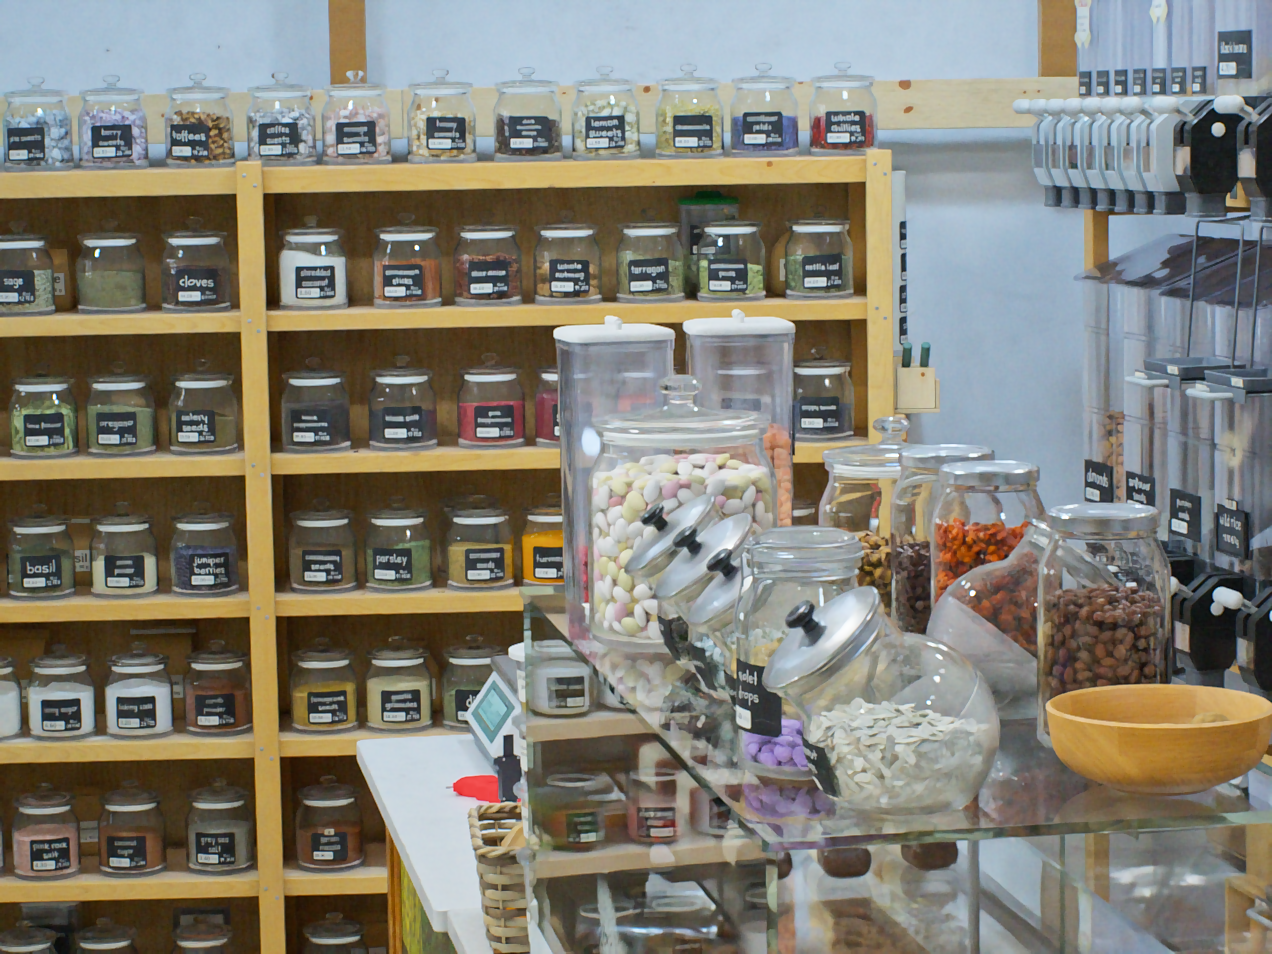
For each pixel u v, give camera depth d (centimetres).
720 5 615.2
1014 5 617.5
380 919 622.9
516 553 622.0
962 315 623.6
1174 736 242.8
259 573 587.8
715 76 616.6
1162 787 245.5
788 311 589.0
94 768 623.2
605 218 615.7
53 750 592.3
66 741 594.8
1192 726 242.8
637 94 603.7
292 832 623.4
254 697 590.2
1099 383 595.3
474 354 617.5
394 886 512.7
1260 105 497.3
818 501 623.4
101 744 592.5
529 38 614.4
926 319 623.4
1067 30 607.8
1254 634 498.7
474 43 614.1
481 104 602.7
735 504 316.5
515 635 623.8
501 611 623.2
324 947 629.0
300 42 612.7
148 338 614.6
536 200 614.8
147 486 617.7
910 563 312.9
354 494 619.5
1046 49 608.0
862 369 617.8
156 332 584.7
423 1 612.8
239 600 590.7
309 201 613.0
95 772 623.3
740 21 615.7
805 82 604.7
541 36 614.5
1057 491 628.2
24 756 592.2
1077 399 626.4
